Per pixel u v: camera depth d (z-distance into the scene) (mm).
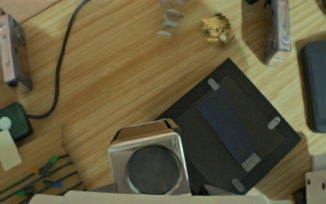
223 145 373
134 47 441
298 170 399
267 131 375
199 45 440
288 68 430
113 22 450
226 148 372
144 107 422
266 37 422
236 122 345
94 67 436
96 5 457
